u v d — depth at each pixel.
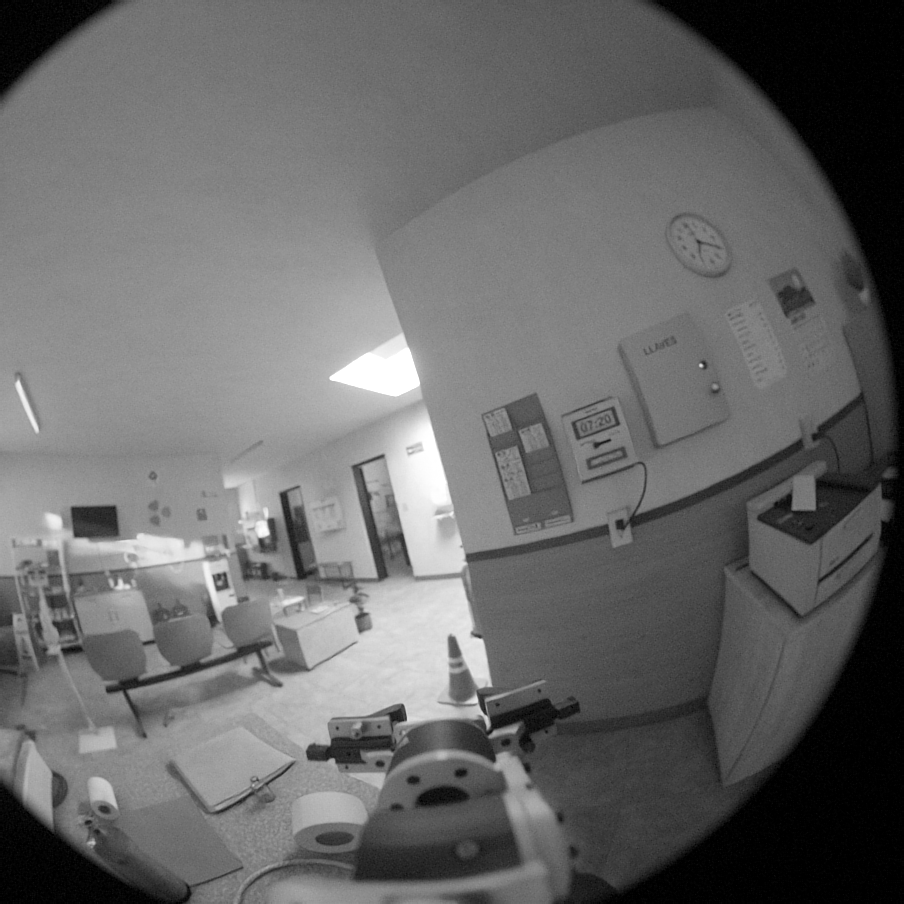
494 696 0.133
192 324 1.612
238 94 0.446
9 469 1.651
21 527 1.638
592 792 0.301
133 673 0.995
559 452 0.906
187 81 0.298
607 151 0.637
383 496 7.695
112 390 1.865
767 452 0.390
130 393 2.029
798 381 0.267
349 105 0.622
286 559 6.372
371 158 0.901
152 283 1.157
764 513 0.302
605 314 0.792
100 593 2.106
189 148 0.584
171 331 1.585
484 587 1.037
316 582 5.196
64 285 0.797
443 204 1.191
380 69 0.472
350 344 2.462
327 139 0.765
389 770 0.075
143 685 1.054
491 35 0.277
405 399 4.202
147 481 3.462
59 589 1.755
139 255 0.950
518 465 0.960
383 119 0.710
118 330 1.332
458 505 1.131
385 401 4.089
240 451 4.666
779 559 0.198
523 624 0.921
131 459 3.340
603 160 0.666
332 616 2.356
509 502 0.981
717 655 0.377
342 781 0.226
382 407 4.309
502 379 1.041
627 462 0.667
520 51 0.326
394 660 1.965
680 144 0.361
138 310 1.279
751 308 0.391
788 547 0.170
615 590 0.729
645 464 0.714
